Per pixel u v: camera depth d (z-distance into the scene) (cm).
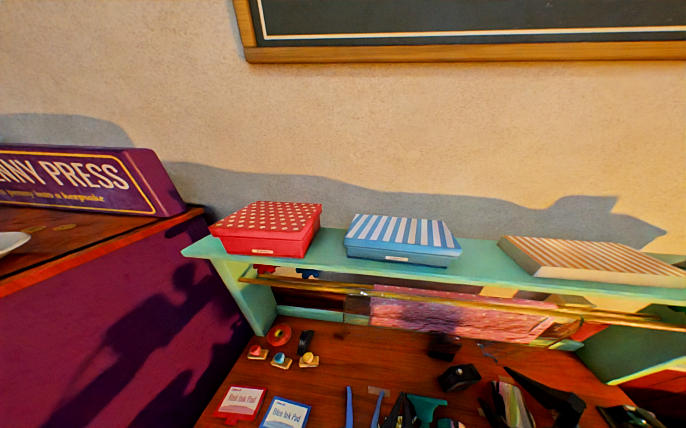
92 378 28.8
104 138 44.5
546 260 28.6
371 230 31.2
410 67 30.4
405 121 35.0
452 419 39.7
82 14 31.4
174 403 43.0
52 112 42.2
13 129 46.0
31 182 35.2
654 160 33.9
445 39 27.5
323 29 28.4
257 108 36.7
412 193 43.4
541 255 29.8
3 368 21.3
